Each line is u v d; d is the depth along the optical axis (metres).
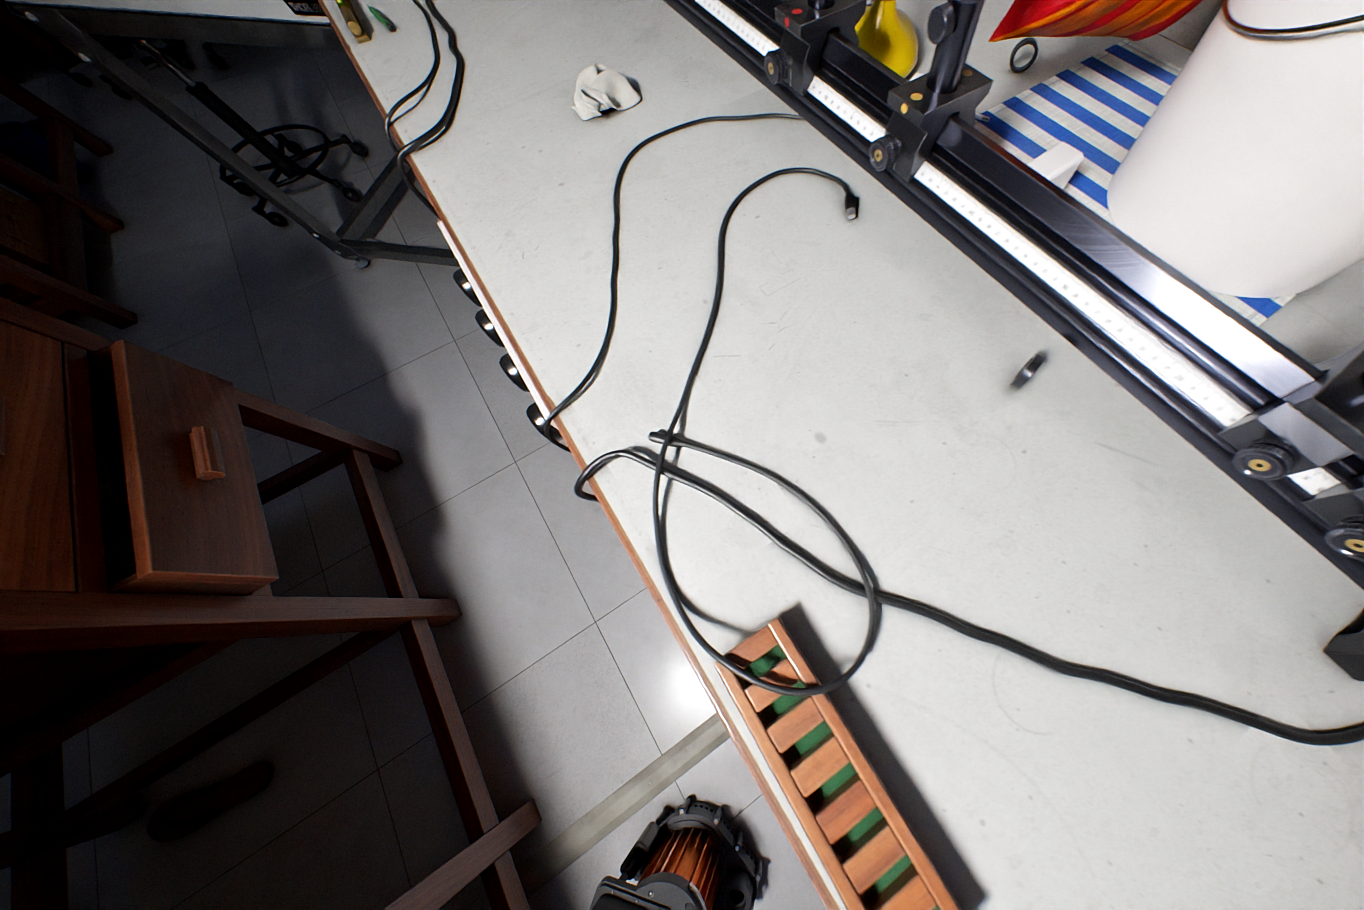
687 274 0.375
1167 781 0.232
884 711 0.246
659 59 0.503
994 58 0.497
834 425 0.316
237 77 2.034
